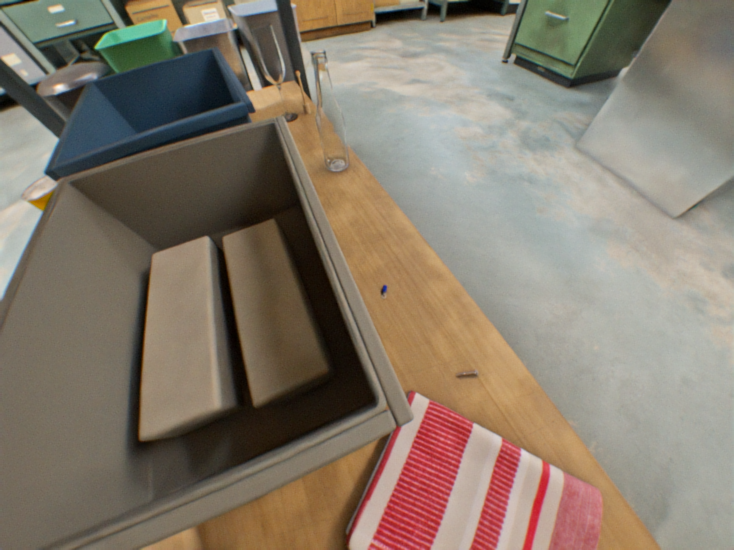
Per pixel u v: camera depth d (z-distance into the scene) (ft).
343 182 1.691
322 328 1.107
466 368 1.016
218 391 0.800
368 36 5.987
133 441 0.797
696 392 1.478
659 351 1.643
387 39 5.805
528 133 3.268
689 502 1.167
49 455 0.557
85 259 0.887
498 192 2.596
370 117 3.537
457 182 2.693
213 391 0.792
